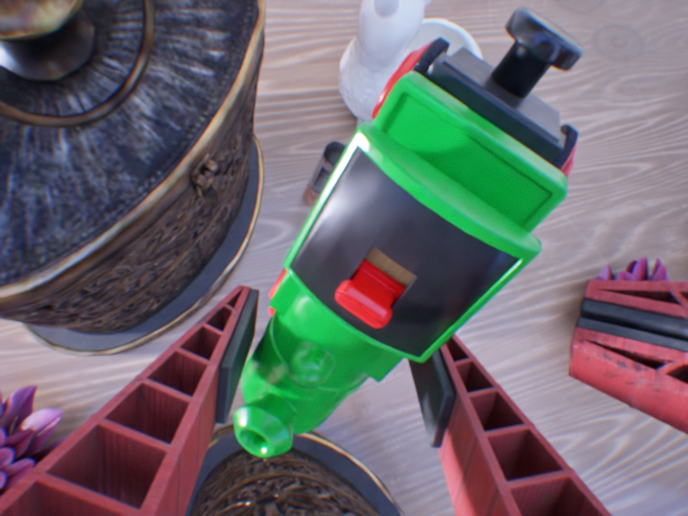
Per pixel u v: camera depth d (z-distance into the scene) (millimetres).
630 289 69
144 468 61
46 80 155
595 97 537
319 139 440
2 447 298
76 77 159
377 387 409
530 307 463
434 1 505
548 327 463
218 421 83
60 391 348
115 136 166
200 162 186
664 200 533
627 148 534
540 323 462
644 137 544
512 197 61
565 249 486
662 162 544
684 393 59
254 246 405
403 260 57
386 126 62
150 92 171
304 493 227
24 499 50
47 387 346
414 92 58
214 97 184
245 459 311
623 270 500
